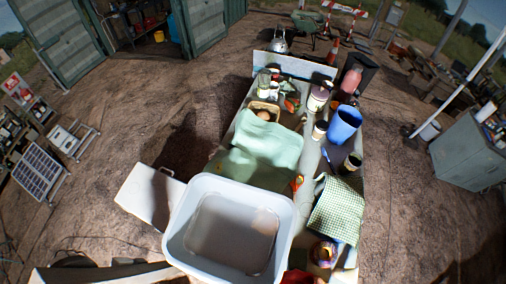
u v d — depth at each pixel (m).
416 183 1.286
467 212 0.980
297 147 0.684
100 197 1.311
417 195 1.214
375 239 1.060
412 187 1.268
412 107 1.933
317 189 0.620
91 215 1.206
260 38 2.979
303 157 0.745
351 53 1.773
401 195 1.240
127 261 0.437
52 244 0.987
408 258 0.911
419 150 1.506
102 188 1.363
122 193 0.876
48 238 1.011
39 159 1.203
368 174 1.392
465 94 1.452
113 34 2.869
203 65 2.437
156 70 2.450
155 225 0.783
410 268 0.859
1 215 1.010
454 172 1.029
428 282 0.738
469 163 0.855
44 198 1.218
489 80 1.611
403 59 2.155
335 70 0.980
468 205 1.020
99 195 1.322
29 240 0.946
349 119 0.746
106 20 2.563
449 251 0.827
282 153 0.672
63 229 1.092
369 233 1.096
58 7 1.565
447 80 1.567
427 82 1.785
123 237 1.126
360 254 1.013
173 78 2.282
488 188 1.008
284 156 0.662
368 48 2.938
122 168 1.490
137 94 2.127
